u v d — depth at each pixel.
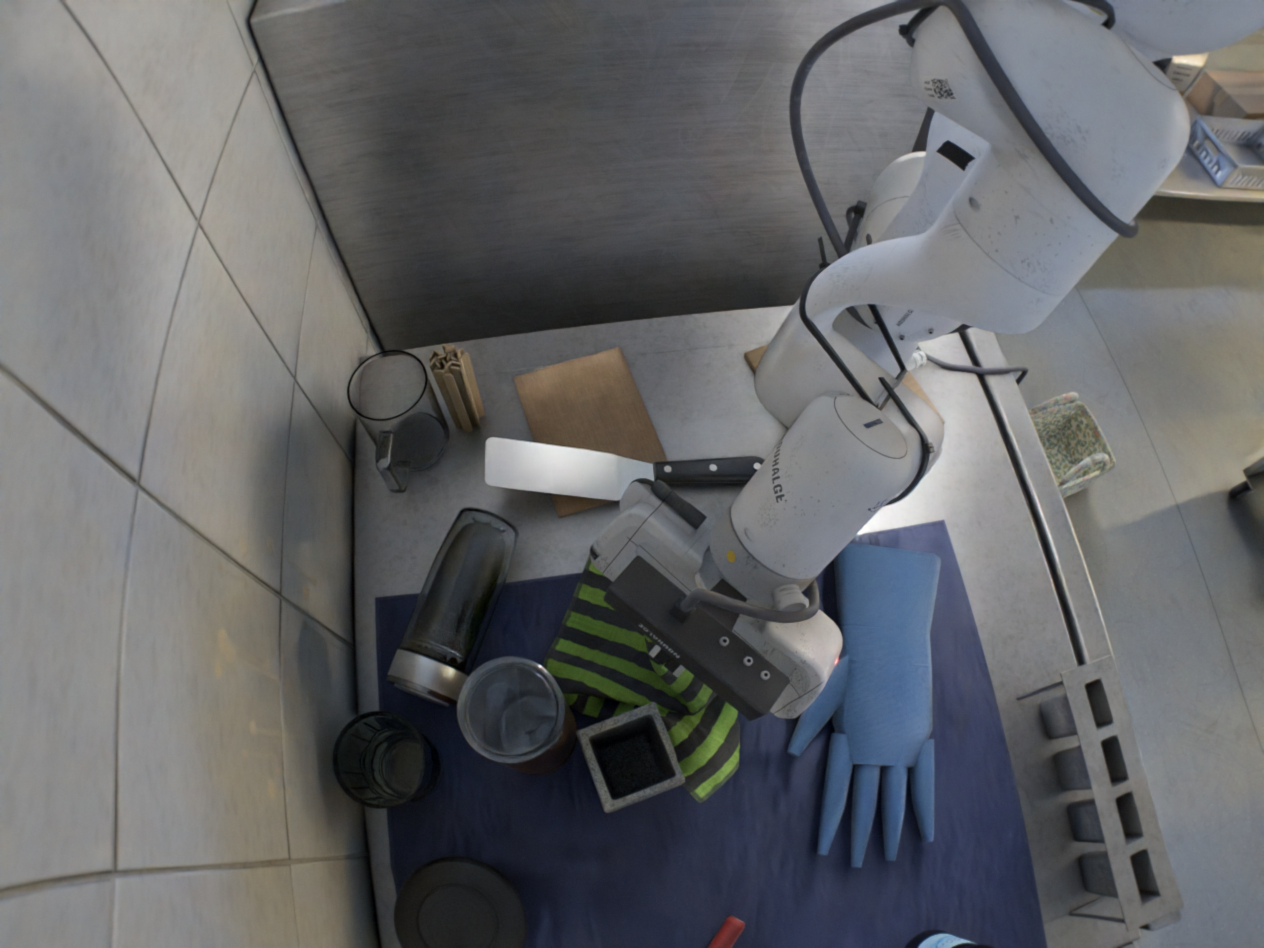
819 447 0.406
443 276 0.833
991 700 0.660
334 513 0.681
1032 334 2.062
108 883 0.250
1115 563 1.735
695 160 0.733
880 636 0.660
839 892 0.582
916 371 0.828
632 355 0.826
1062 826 0.602
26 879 0.210
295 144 0.618
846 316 0.659
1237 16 0.265
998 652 0.683
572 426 0.779
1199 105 2.401
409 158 0.666
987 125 0.293
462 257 0.810
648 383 0.810
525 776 0.625
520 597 0.699
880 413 0.435
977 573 0.720
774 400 0.490
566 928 0.566
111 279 0.321
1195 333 2.118
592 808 0.615
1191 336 2.110
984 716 0.653
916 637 0.661
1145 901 0.490
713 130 0.698
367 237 0.751
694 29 0.584
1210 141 2.310
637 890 0.583
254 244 0.528
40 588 0.247
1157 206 2.415
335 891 0.501
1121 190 0.281
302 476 0.606
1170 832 1.416
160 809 0.303
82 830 0.242
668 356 0.826
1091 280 2.187
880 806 0.617
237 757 0.402
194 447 0.412
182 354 0.404
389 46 0.546
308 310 0.659
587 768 0.630
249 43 0.498
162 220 0.376
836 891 0.583
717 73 0.633
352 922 0.515
